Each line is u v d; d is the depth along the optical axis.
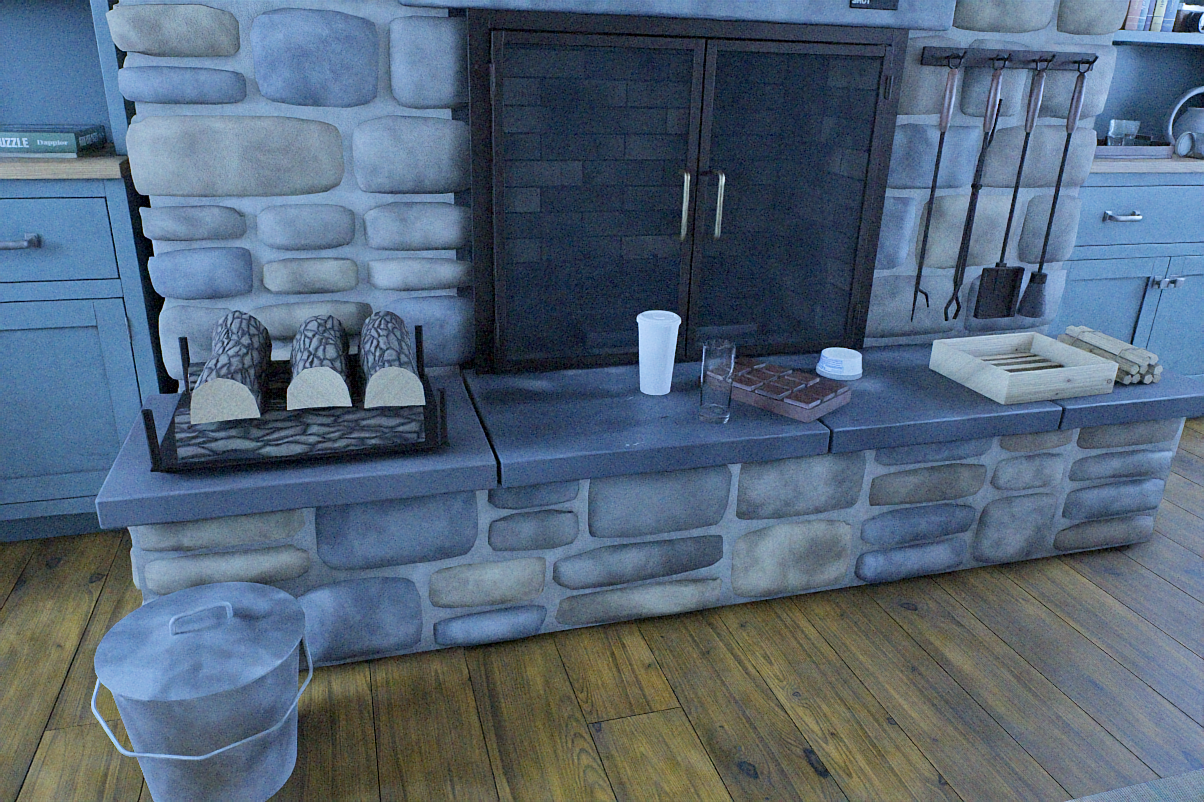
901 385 1.978
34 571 1.930
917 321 2.262
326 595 1.585
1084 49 2.126
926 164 2.105
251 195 1.734
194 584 1.502
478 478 1.545
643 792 1.399
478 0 1.695
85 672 1.626
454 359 1.961
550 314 2.346
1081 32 2.119
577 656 1.712
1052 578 2.029
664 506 1.720
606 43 1.761
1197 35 2.527
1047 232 2.219
